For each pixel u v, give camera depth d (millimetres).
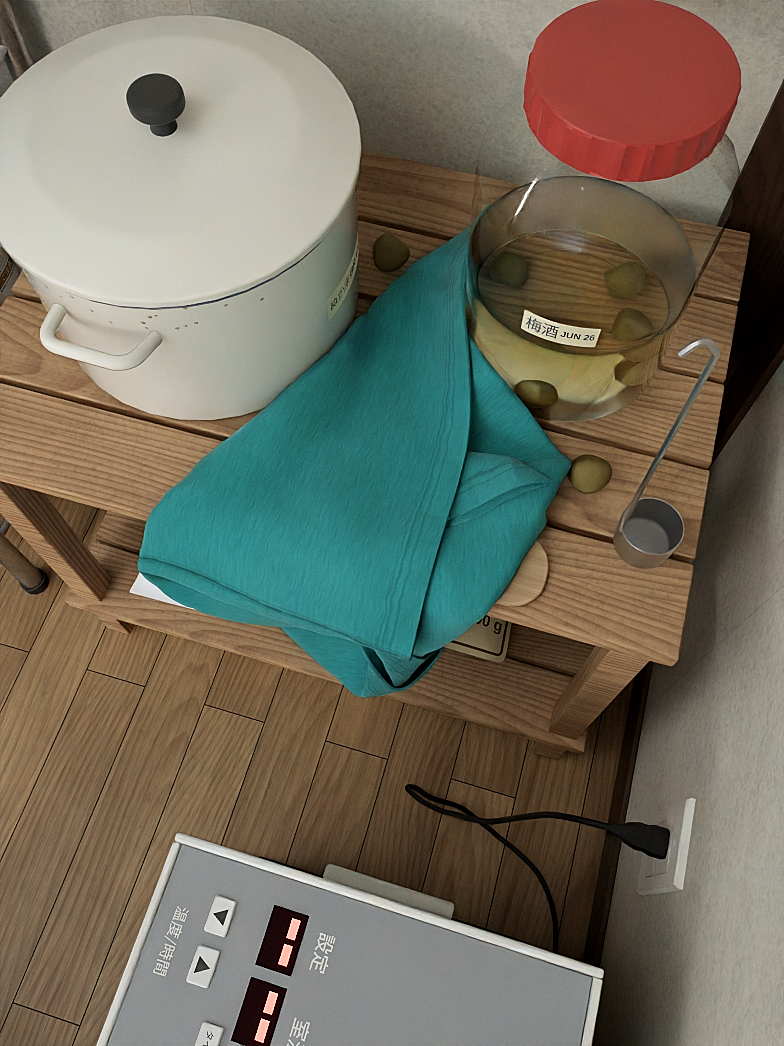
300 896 589
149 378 646
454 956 574
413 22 728
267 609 661
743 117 719
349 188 591
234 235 564
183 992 566
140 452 691
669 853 736
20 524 821
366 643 644
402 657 641
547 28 518
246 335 612
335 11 740
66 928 973
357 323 709
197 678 1086
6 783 1036
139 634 1109
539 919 976
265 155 586
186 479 662
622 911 871
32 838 1011
